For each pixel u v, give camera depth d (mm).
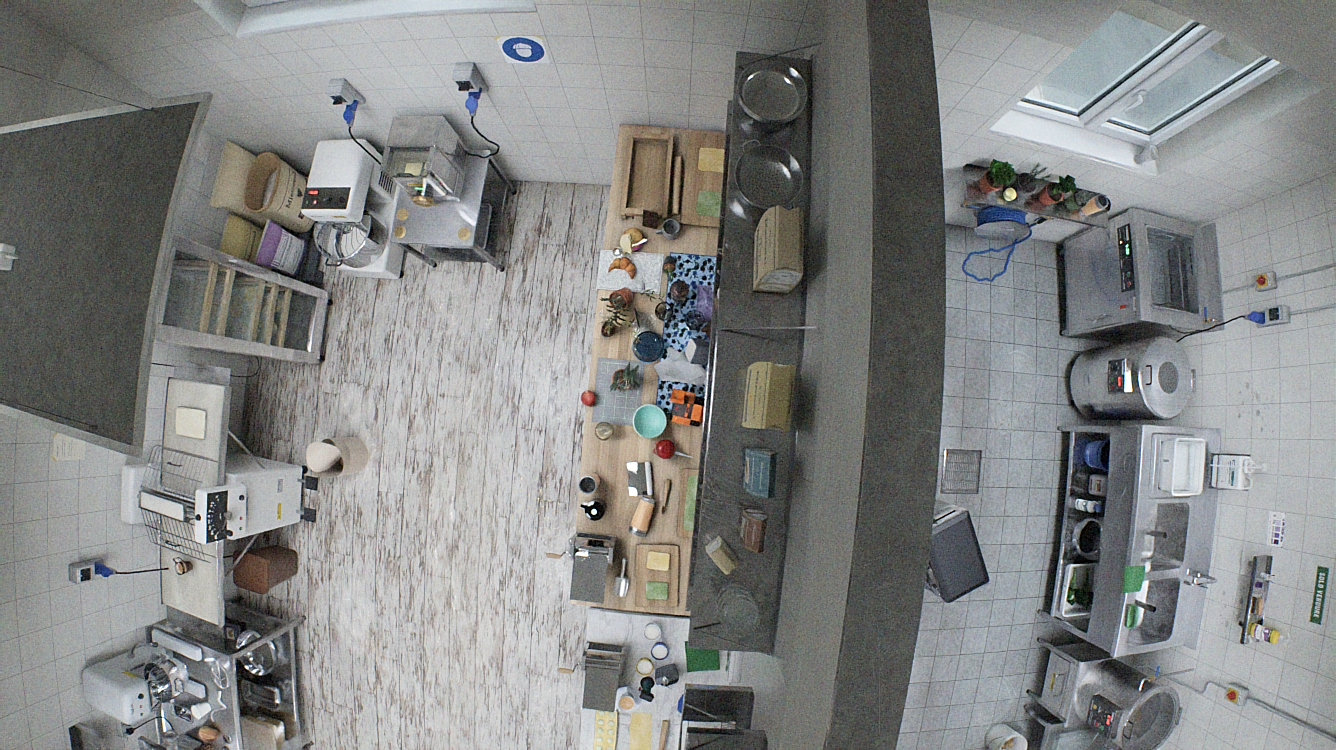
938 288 1103
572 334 3527
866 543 1047
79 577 1905
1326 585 1626
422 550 3369
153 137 675
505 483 3423
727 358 1788
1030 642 3305
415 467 3428
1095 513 3221
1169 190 2461
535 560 3371
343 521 3381
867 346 1140
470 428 3459
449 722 3234
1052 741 2859
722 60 2149
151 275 651
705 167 2692
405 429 3454
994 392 3500
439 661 3285
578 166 3360
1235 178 2125
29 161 676
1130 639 2572
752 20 1869
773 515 1735
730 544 1724
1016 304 3567
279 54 2062
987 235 3259
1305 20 1067
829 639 1136
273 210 3032
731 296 1809
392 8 1872
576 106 2620
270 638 2868
